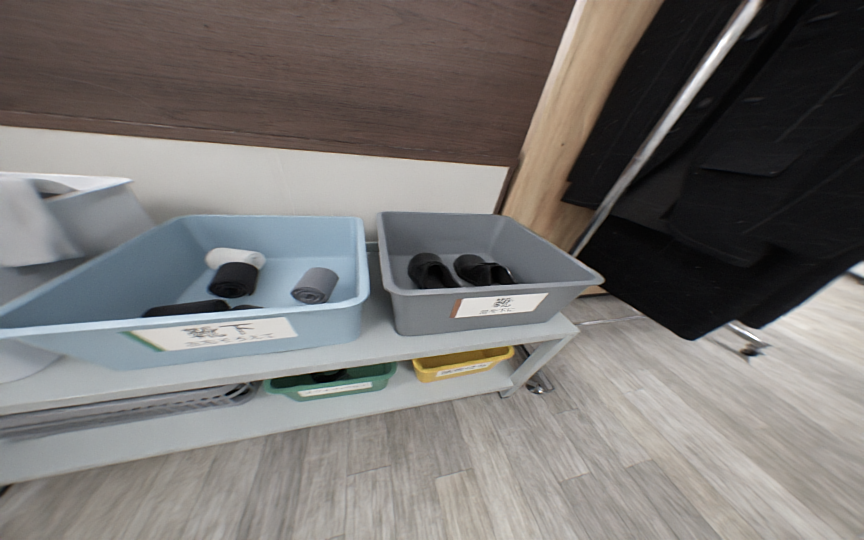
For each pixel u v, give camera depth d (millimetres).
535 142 657
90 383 323
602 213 548
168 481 557
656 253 683
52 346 268
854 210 322
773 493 656
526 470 645
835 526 607
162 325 280
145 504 522
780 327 1357
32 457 481
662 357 1061
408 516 546
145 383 330
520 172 714
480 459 657
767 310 659
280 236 603
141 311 395
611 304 1390
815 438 805
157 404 447
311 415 600
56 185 351
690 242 490
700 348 1137
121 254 380
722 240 446
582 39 514
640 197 604
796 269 469
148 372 343
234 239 581
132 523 497
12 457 478
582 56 536
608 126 607
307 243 634
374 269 650
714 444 754
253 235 585
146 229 489
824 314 1535
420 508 560
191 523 505
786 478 691
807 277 595
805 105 352
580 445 713
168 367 353
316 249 652
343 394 636
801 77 353
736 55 406
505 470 640
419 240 707
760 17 376
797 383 1008
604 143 624
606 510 590
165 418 563
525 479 628
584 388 884
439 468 630
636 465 682
